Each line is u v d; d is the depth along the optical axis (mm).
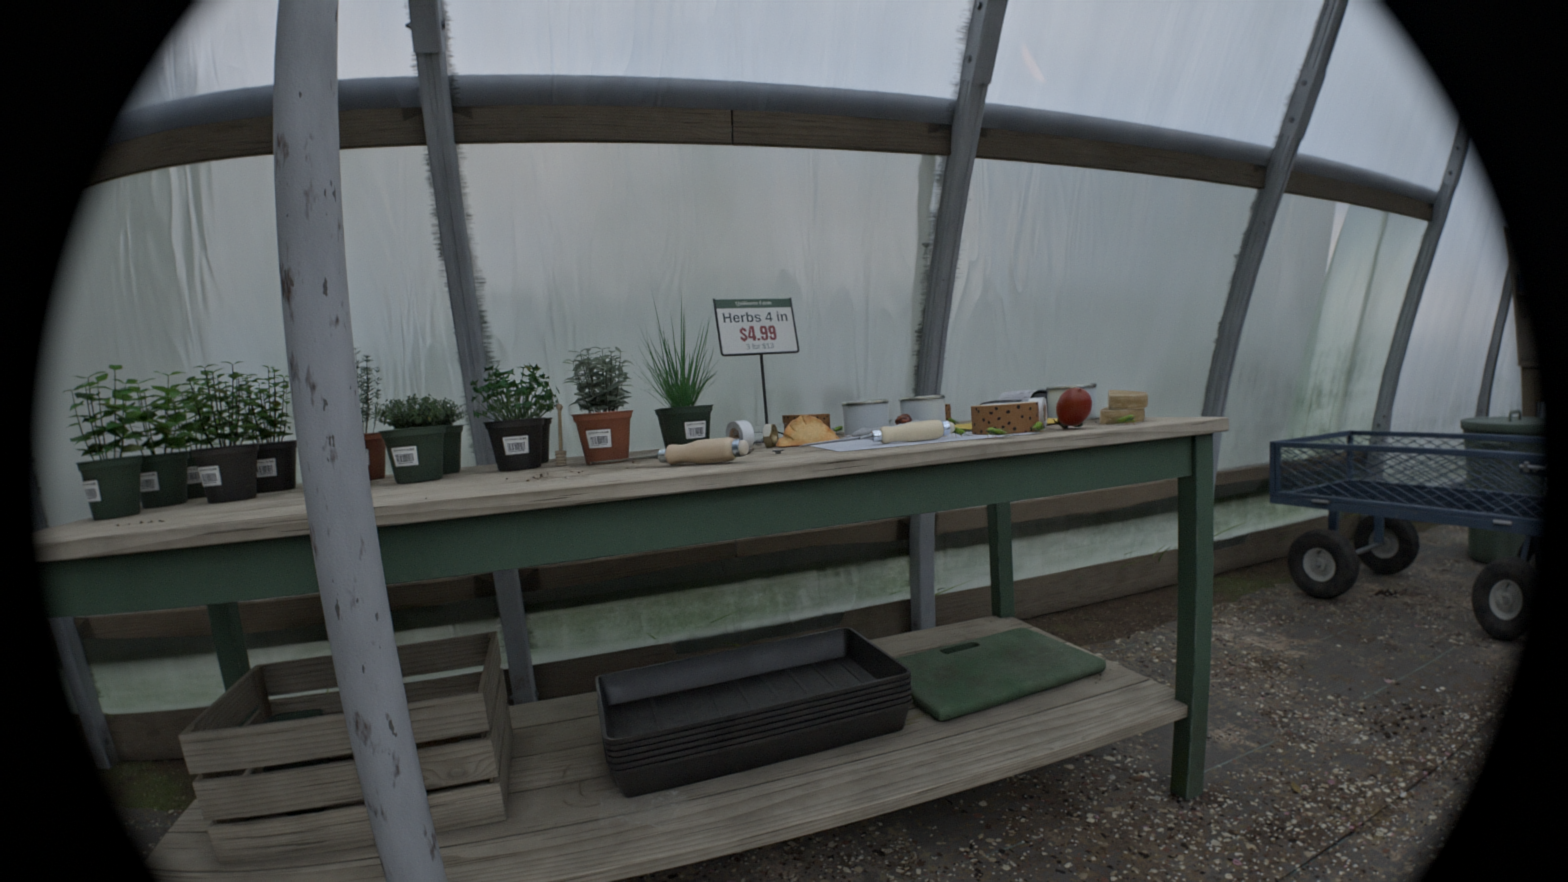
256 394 1005
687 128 1429
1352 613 1963
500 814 978
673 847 903
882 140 1569
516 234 1445
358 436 597
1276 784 1174
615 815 991
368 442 1177
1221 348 2236
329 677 1149
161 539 654
